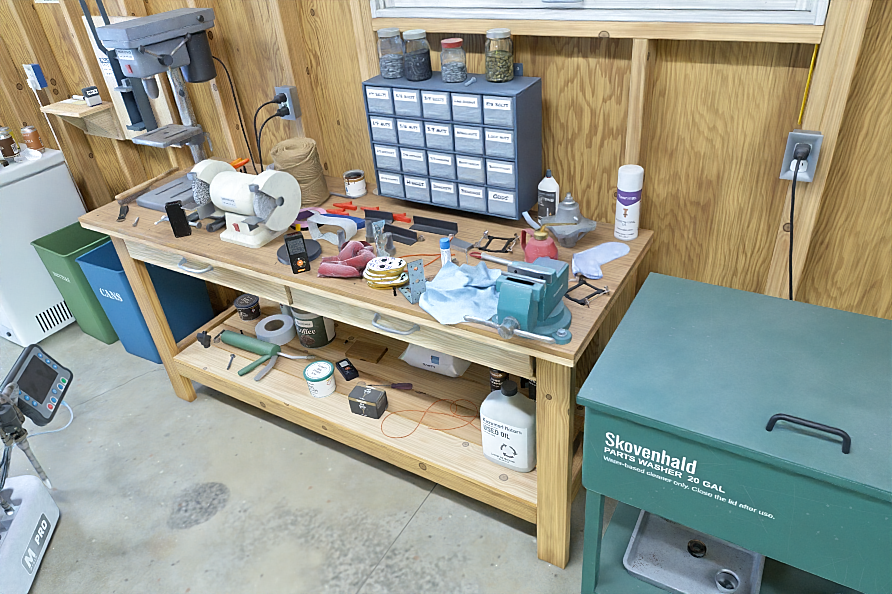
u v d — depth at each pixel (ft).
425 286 5.112
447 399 7.217
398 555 6.503
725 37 4.793
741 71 5.117
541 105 5.817
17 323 9.815
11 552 6.240
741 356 4.301
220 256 6.154
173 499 7.368
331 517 6.971
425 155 6.130
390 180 6.519
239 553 6.679
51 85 10.017
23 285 9.760
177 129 7.216
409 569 6.359
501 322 4.421
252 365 7.928
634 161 5.653
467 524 6.750
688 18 4.856
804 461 3.517
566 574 6.174
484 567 6.310
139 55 6.489
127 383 9.275
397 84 5.889
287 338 8.394
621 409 3.979
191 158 9.427
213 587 6.369
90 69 9.188
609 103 5.803
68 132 10.396
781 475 3.656
